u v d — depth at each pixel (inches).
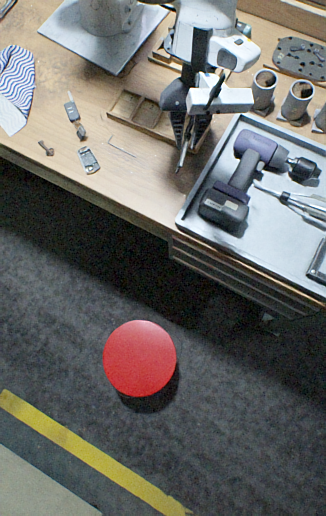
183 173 36.31
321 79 37.30
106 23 39.51
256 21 40.70
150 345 54.13
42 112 39.05
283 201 34.82
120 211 63.63
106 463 60.58
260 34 40.21
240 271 38.18
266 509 57.68
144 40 40.41
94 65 40.29
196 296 66.95
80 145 37.75
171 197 35.70
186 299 66.91
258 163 35.99
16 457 58.37
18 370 65.21
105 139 37.78
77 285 68.67
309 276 32.66
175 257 47.49
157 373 53.04
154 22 40.92
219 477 59.17
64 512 51.16
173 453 60.43
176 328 65.65
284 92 38.12
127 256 69.63
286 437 60.16
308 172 33.49
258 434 60.50
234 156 36.32
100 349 65.40
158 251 69.56
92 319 66.87
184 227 33.71
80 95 39.36
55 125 38.54
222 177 35.80
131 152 37.23
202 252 38.99
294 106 34.81
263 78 35.82
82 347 65.66
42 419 62.88
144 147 37.30
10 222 72.75
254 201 34.97
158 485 59.34
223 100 19.42
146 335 54.53
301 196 34.85
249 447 60.07
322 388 61.80
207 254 38.71
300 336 64.17
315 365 62.80
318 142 36.41
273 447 59.88
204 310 66.22
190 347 64.67
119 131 37.94
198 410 61.93
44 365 65.20
